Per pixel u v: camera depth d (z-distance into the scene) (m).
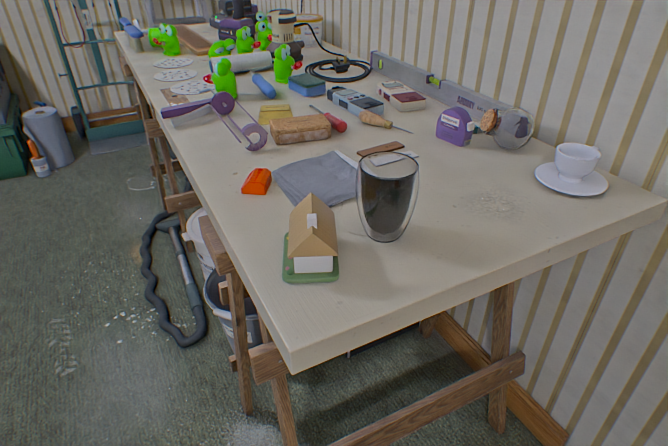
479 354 1.389
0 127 2.301
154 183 2.425
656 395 0.909
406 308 0.554
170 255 1.913
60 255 1.912
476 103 1.043
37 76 2.776
